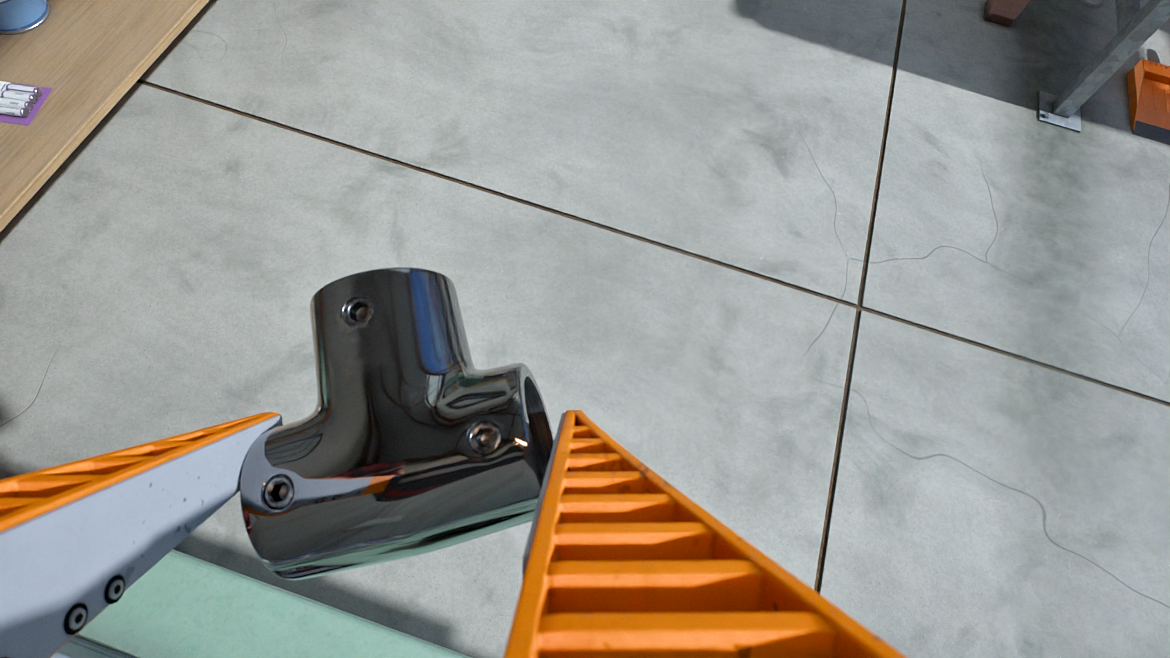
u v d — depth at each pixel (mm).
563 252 1297
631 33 1588
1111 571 1110
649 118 1472
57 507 99
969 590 1076
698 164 1425
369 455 141
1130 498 1170
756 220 1372
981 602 1069
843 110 1534
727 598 74
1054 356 1287
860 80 1583
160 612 306
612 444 131
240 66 1438
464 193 1339
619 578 73
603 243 1314
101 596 106
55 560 98
